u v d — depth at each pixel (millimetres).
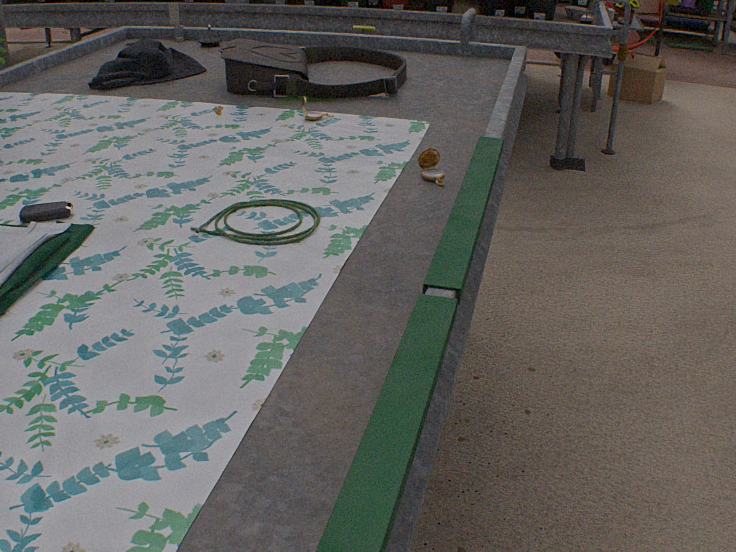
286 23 3124
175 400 622
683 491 1466
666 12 4880
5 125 1341
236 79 1494
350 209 988
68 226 903
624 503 1443
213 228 931
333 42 1968
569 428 1659
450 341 784
